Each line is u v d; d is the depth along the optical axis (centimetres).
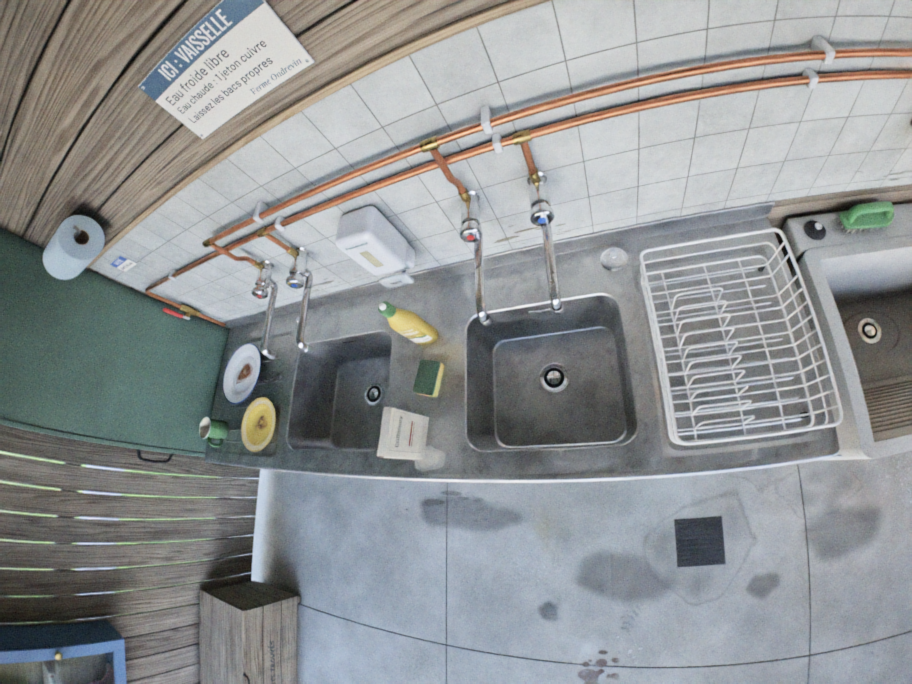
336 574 178.4
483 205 77.4
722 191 69.3
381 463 94.1
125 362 105.7
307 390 122.8
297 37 42.6
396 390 100.2
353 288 113.1
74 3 27.8
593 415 96.0
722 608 109.8
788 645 93.1
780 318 67.8
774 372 65.2
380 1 38.8
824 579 96.7
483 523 159.7
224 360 140.1
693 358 71.1
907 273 68.8
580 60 45.9
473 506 164.4
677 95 47.8
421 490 177.3
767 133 53.4
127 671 107.6
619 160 63.9
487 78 49.4
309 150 61.5
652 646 114.6
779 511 113.9
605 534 138.4
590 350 102.5
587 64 46.4
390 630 156.5
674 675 106.5
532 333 109.4
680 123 54.6
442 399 93.6
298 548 193.4
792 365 63.9
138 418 107.2
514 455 81.3
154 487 152.8
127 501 137.9
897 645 70.9
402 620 156.3
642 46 42.7
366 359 134.3
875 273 70.9
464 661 138.9
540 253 94.4
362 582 171.3
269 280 96.7
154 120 51.1
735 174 64.1
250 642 142.3
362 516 184.9
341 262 99.0
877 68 35.2
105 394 97.4
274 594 174.4
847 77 37.0
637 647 116.6
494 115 55.8
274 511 209.7
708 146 58.5
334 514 192.0
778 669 90.9
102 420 95.0
